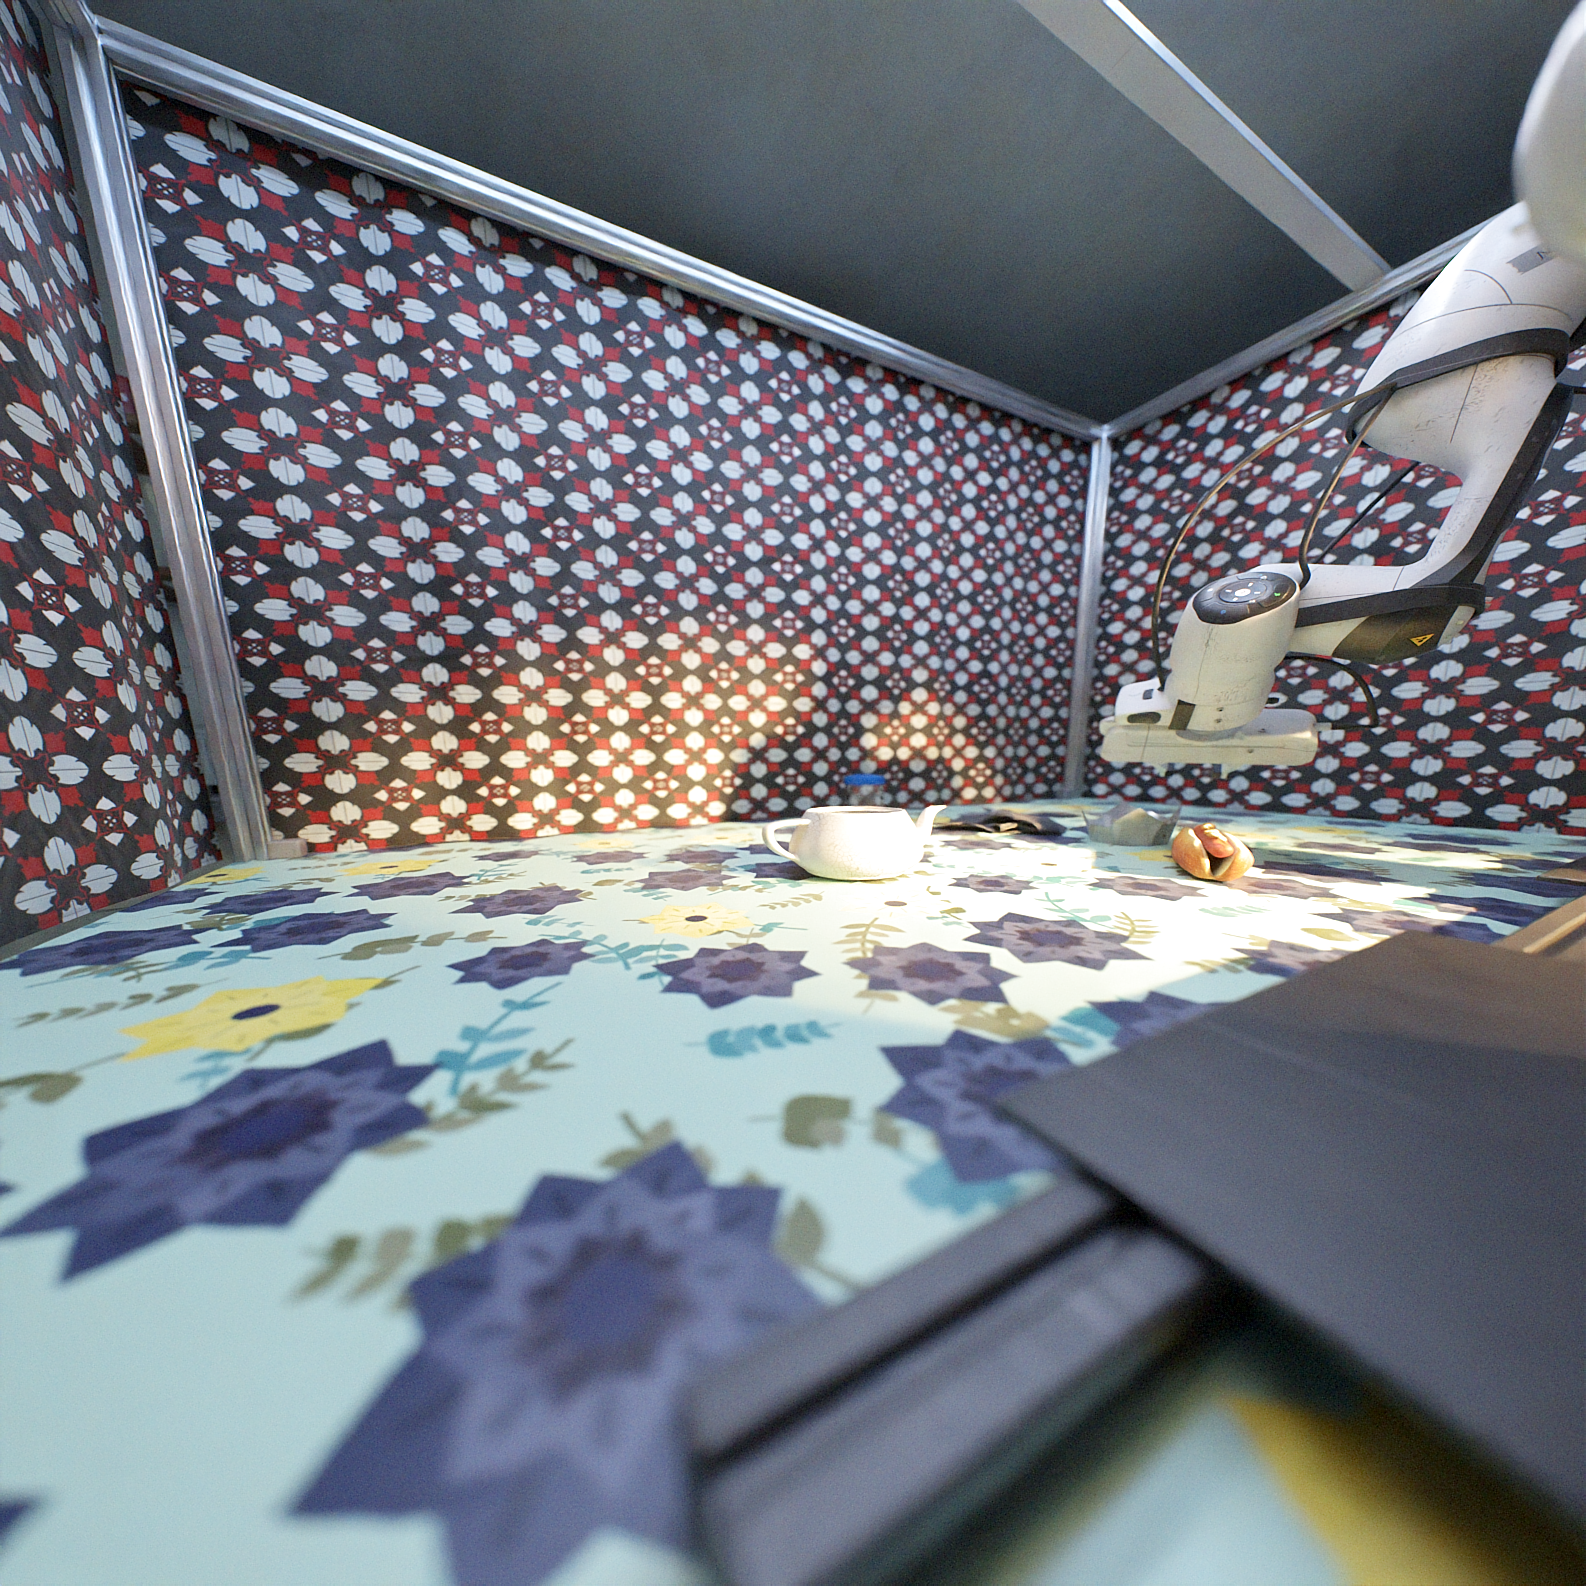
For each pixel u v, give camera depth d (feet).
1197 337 4.500
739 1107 0.624
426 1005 0.884
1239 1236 0.350
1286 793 3.234
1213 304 4.165
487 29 2.537
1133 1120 0.459
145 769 1.665
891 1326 0.312
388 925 1.299
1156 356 4.715
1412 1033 0.592
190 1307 0.404
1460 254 1.410
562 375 2.411
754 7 2.471
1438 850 2.066
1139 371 4.901
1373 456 2.788
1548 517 2.346
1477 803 2.607
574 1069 0.702
